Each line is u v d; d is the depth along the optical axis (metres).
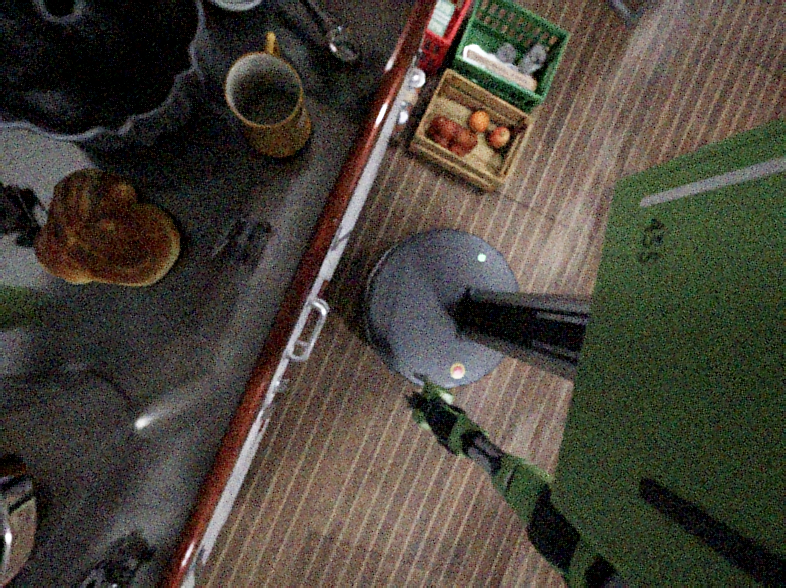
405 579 1.445
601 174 1.528
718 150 0.229
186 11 0.440
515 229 1.480
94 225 0.417
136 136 0.392
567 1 1.491
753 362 0.185
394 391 1.424
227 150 0.472
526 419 1.503
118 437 0.421
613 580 0.352
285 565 1.379
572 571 0.410
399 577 1.442
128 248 0.415
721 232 0.214
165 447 0.468
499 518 1.496
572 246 1.516
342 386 1.396
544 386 1.511
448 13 1.244
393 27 0.498
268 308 0.483
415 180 1.419
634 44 1.536
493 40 1.443
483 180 1.444
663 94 1.560
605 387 0.274
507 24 1.365
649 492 0.221
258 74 0.419
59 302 0.448
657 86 1.555
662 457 0.220
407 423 1.434
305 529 1.387
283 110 0.475
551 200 1.499
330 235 0.462
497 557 1.498
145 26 0.445
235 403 0.479
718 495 0.188
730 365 0.195
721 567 0.181
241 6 0.449
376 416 1.416
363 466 1.413
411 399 0.872
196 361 0.472
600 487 0.260
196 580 0.613
